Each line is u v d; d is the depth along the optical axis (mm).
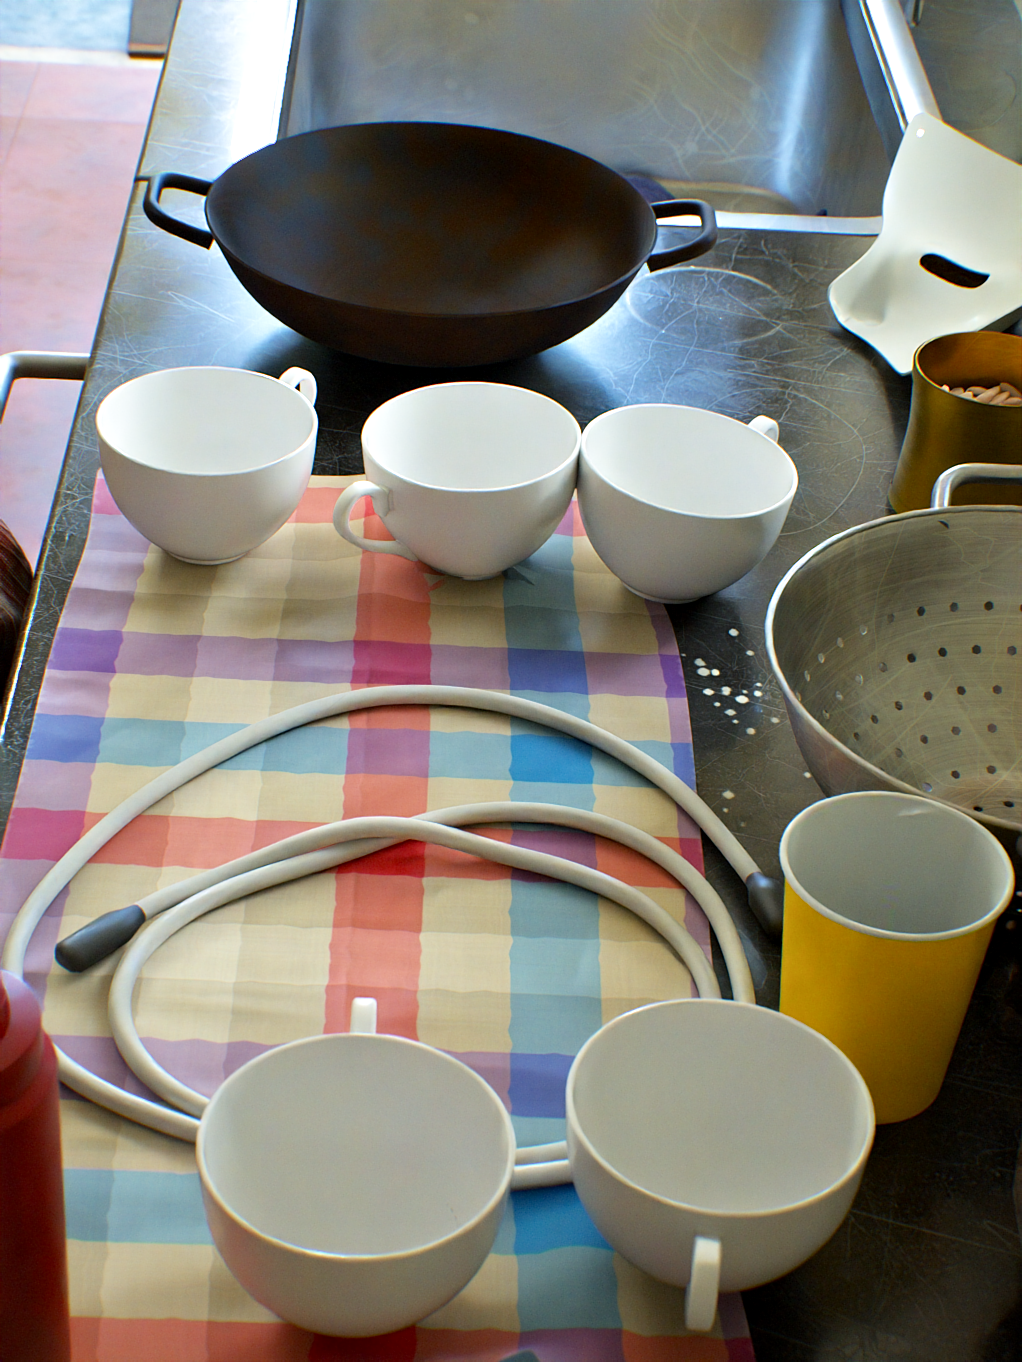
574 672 1118
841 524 1236
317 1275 760
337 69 1944
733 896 1004
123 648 1113
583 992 952
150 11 4008
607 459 1183
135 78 3822
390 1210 839
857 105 1800
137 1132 880
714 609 1169
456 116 1977
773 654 979
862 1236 863
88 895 979
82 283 3276
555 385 1330
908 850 917
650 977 961
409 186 1433
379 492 1123
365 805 1033
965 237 1409
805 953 876
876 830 915
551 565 1184
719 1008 857
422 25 1940
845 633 1063
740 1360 816
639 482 1196
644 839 1015
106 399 1157
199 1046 916
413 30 1942
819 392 1342
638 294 1421
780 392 1339
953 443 1202
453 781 1050
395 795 1040
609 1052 848
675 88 1969
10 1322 703
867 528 1060
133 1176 864
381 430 1173
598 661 1126
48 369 1345
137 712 1076
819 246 1485
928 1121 910
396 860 1007
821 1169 847
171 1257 836
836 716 1050
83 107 3724
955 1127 908
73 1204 852
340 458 1257
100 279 3288
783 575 1195
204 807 1027
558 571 1181
